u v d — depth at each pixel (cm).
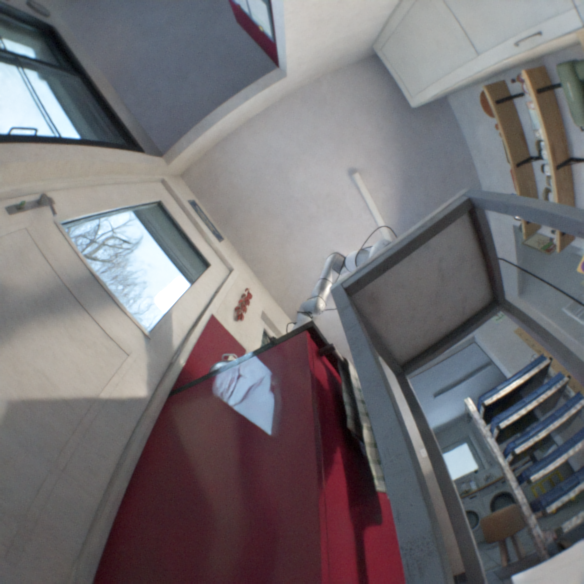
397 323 46.3
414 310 44.6
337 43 82.6
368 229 194.8
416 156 156.9
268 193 181.6
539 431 65.5
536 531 36.3
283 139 157.5
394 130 147.2
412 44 68.2
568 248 158.4
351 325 30.7
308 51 83.4
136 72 116.7
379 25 68.9
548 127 51.0
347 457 36.1
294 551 17.0
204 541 22.0
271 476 27.9
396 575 23.2
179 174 168.1
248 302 166.1
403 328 47.0
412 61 80.5
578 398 56.6
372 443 36.8
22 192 42.1
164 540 23.9
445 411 346.8
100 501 34.4
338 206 185.7
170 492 33.7
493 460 265.6
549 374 87.6
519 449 67.3
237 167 169.8
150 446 51.8
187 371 87.8
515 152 87.3
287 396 40.5
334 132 152.9
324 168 169.4
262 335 193.0
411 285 41.7
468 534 17.0
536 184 94.8
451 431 371.2
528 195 100.6
